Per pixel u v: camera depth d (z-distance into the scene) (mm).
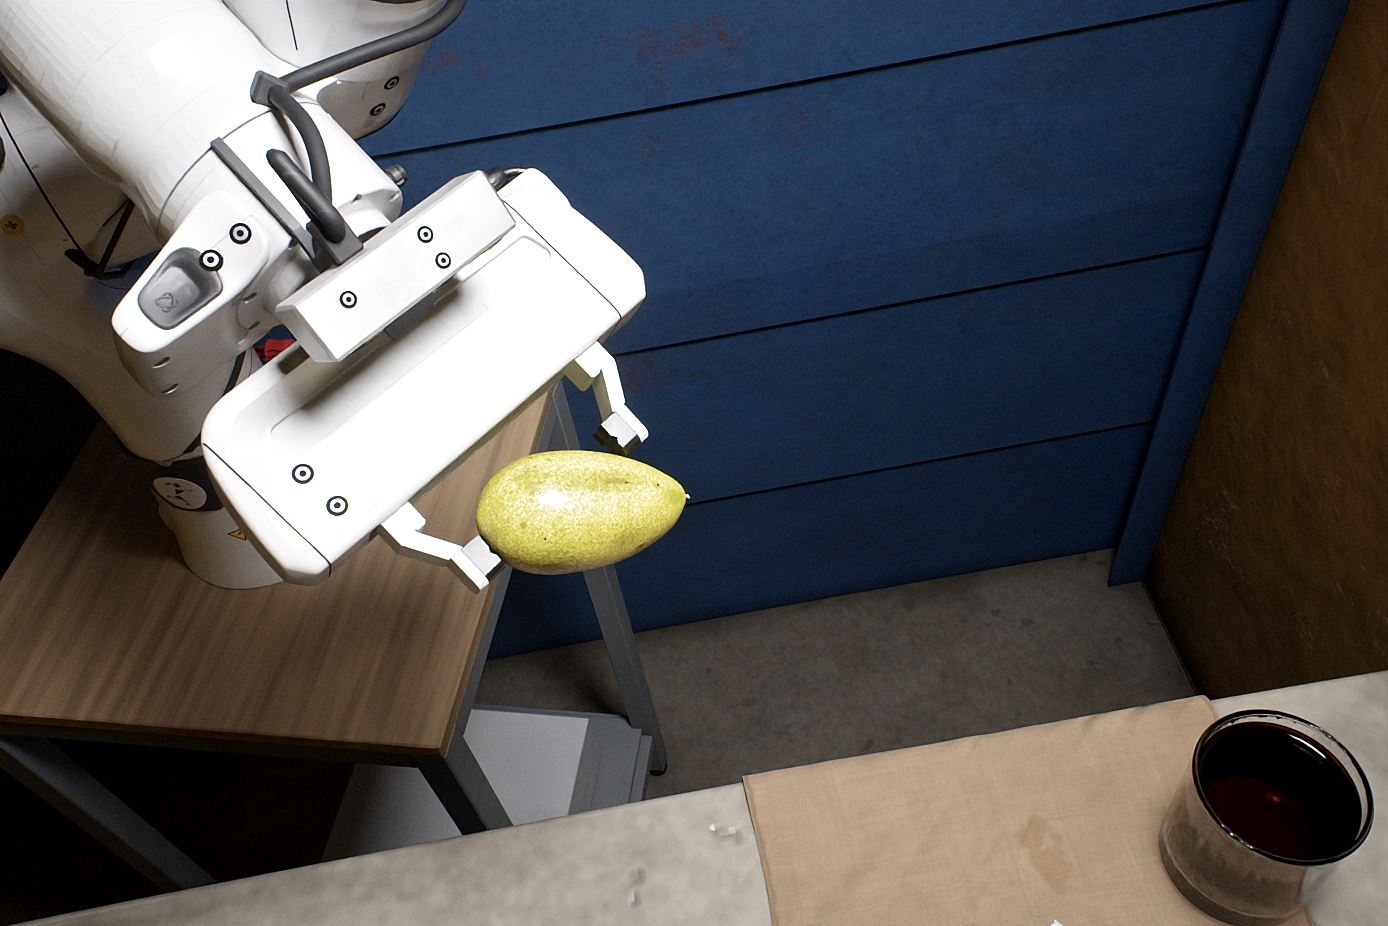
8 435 1298
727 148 1142
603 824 741
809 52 1067
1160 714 745
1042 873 693
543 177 533
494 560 476
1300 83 1126
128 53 450
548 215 513
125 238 701
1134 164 1233
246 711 854
